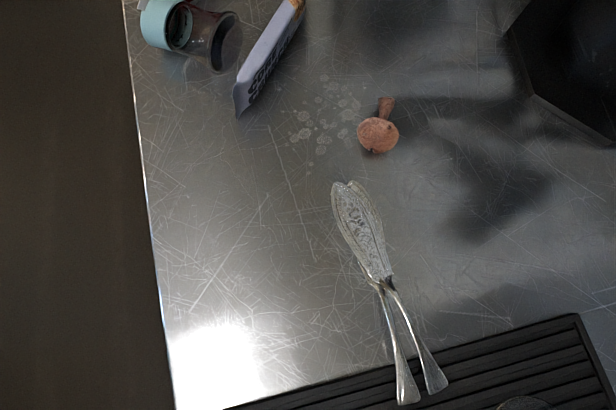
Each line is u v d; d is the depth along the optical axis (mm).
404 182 333
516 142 346
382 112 334
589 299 303
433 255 313
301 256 312
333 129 349
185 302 300
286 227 320
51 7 1517
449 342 292
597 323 297
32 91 1394
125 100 1384
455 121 353
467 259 312
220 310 298
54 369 1100
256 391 280
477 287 305
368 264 303
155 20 329
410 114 354
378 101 349
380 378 280
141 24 333
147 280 1183
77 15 1505
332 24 387
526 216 324
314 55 374
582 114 346
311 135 347
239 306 299
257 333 293
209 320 296
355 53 376
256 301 301
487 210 326
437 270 309
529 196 330
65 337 1128
